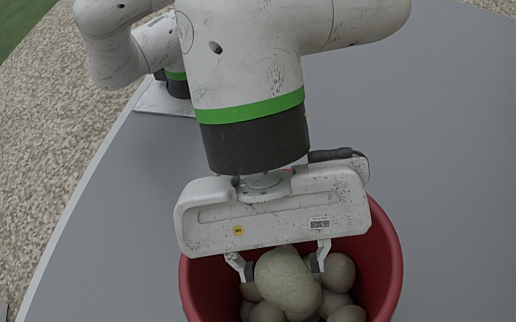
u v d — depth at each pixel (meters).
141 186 1.052
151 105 1.129
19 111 2.231
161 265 0.984
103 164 1.080
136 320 0.943
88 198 1.047
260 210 0.466
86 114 2.164
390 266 0.632
